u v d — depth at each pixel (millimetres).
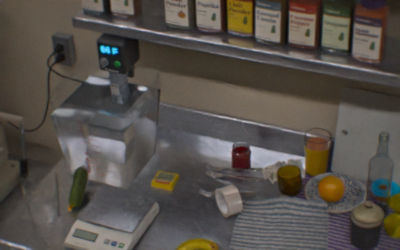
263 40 2684
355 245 2662
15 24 3294
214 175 2984
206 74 3071
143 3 2944
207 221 2794
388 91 2823
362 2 2489
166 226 2780
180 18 2758
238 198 2763
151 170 3020
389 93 2825
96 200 2797
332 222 2766
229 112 3122
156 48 3095
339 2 2560
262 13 2633
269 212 2807
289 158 3024
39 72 3378
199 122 3150
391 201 2809
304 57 2623
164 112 3189
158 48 3092
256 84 3010
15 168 3471
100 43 2855
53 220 2819
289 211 2788
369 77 2565
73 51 3237
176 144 3141
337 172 2963
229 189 2772
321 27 2772
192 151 3104
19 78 3438
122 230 2682
